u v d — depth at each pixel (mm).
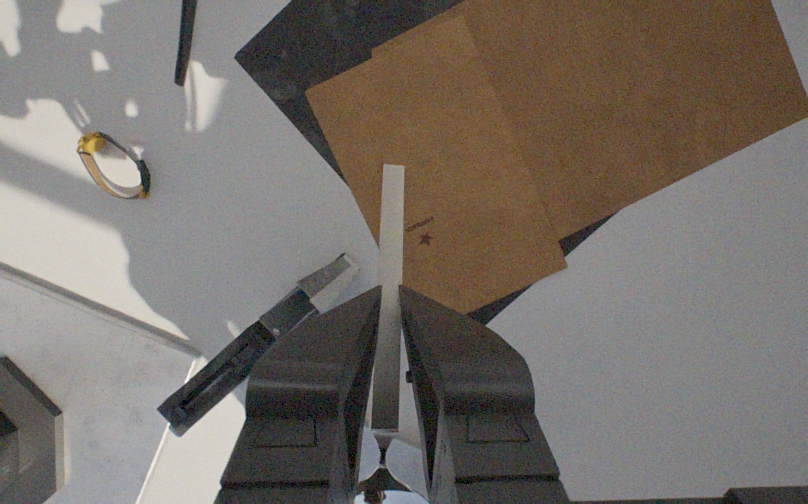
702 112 347
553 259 358
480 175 350
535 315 367
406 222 355
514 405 69
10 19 338
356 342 85
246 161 351
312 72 343
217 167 352
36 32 339
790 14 340
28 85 344
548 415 377
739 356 371
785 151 352
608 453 381
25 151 350
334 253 360
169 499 384
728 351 371
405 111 344
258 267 361
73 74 343
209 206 355
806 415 378
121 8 338
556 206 354
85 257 359
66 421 361
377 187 351
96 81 344
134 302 364
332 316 101
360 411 101
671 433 379
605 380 373
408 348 120
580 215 355
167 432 366
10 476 348
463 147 347
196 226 357
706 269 363
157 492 383
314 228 358
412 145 347
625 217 358
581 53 341
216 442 378
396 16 338
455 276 360
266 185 353
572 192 353
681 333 369
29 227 357
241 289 363
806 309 367
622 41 341
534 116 346
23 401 350
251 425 66
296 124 346
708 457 382
